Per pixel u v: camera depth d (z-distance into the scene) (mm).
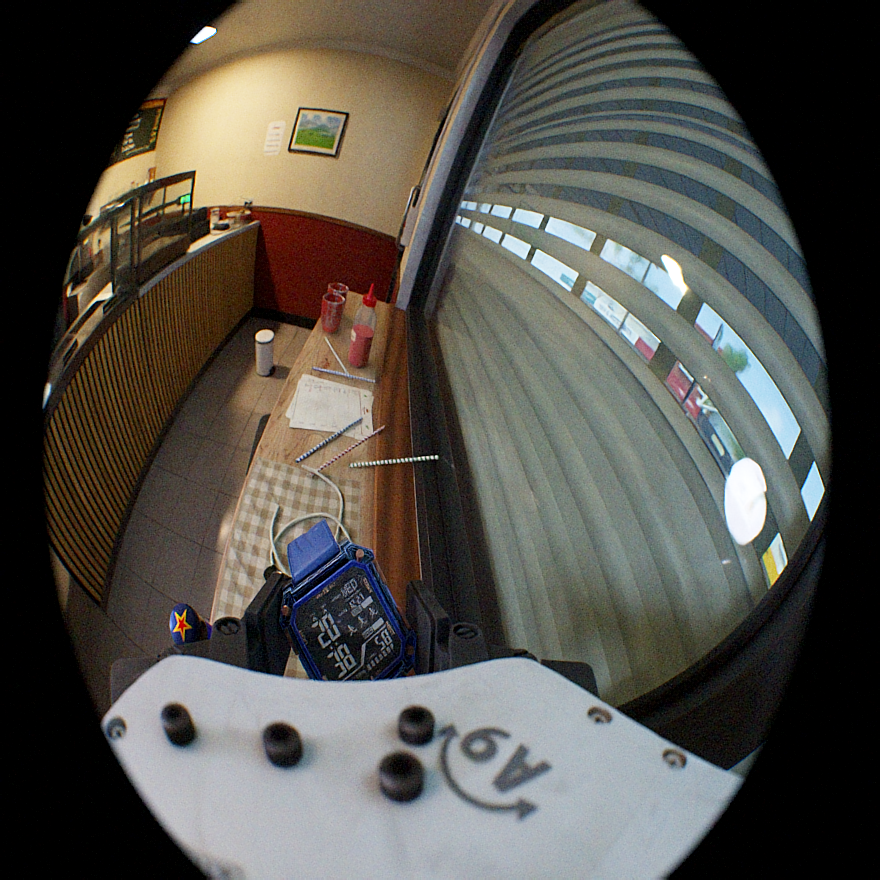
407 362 790
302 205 1636
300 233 1792
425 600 93
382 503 447
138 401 613
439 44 723
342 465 493
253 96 716
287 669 245
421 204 923
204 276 1049
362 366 716
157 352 728
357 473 499
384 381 672
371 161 1553
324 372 637
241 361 1697
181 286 812
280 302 2138
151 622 453
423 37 666
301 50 599
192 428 1140
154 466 828
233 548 293
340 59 818
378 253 2099
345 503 446
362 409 613
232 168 1103
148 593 506
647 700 79
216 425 1269
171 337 845
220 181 1114
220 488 1086
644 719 70
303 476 431
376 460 506
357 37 650
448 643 76
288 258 1899
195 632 81
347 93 1080
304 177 1478
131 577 448
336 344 741
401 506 462
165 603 566
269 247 1765
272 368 1774
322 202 1678
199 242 904
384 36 667
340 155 1451
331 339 747
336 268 2097
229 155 997
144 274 432
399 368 745
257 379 1680
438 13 411
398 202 1836
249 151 1087
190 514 889
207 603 737
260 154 1162
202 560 824
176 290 772
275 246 1782
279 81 744
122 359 414
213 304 1284
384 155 1541
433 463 499
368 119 1295
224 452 1212
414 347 771
